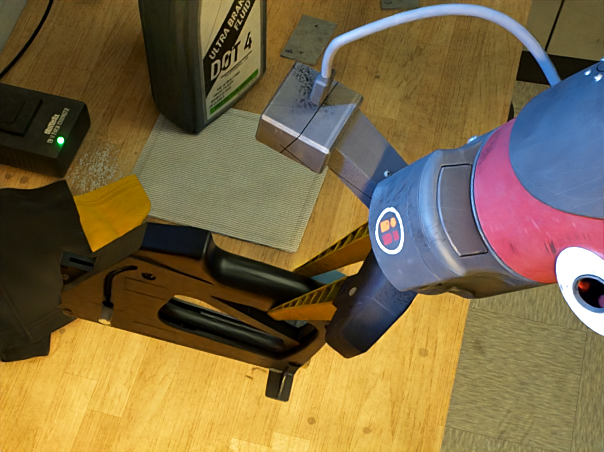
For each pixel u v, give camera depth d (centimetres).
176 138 116.0
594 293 41.1
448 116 113.9
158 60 108.0
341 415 97.1
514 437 188.8
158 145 115.8
